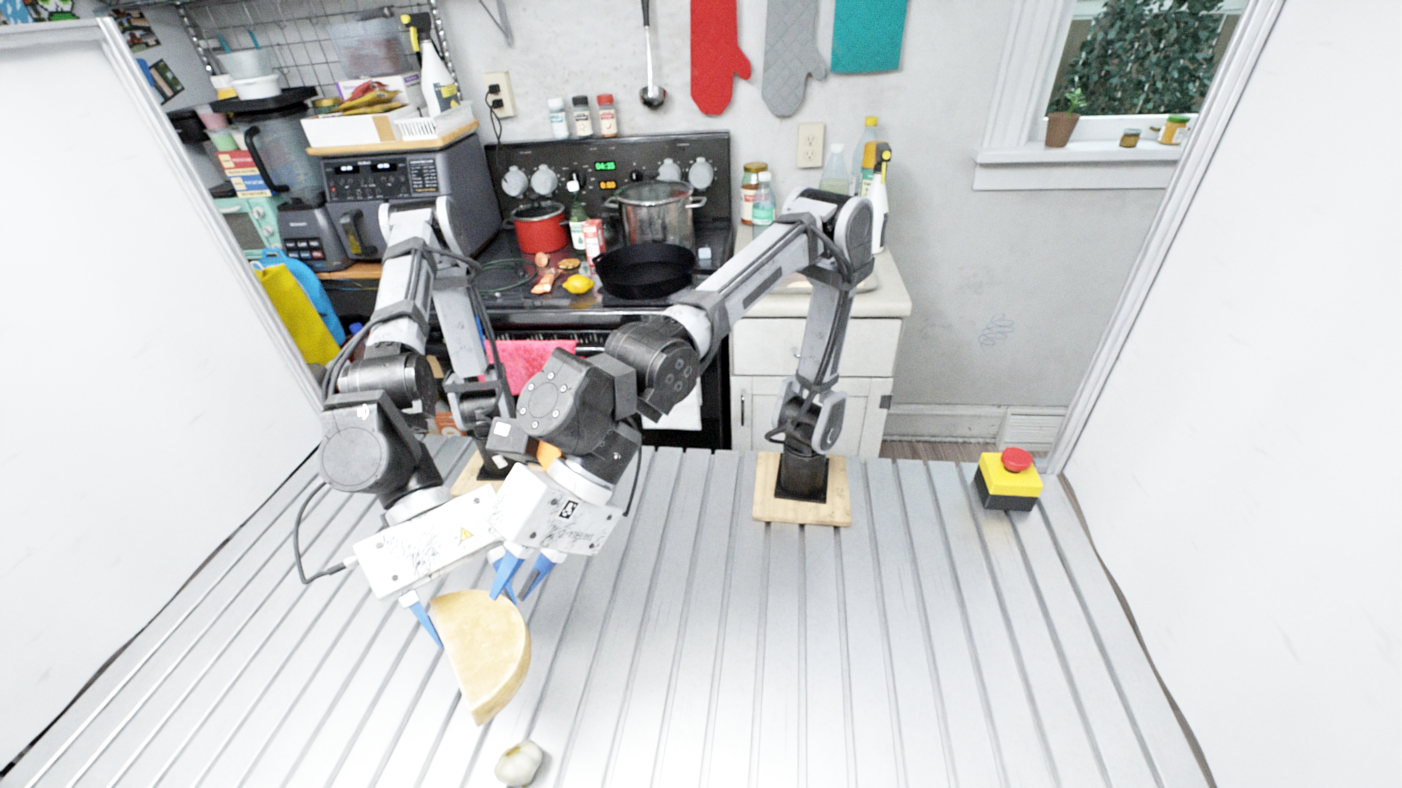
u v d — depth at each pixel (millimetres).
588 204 1744
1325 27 446
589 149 1638
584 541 519
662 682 647
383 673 676
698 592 739
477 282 1503
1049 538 766
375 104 1421
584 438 445
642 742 596
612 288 1347
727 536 810
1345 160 427
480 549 533
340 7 1491
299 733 623
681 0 1443
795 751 578
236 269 853
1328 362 437
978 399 2114
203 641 725
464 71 1611
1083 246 1710
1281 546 469
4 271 594
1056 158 1502
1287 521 464
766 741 588
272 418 945
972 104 1511
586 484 475
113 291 697
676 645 690
